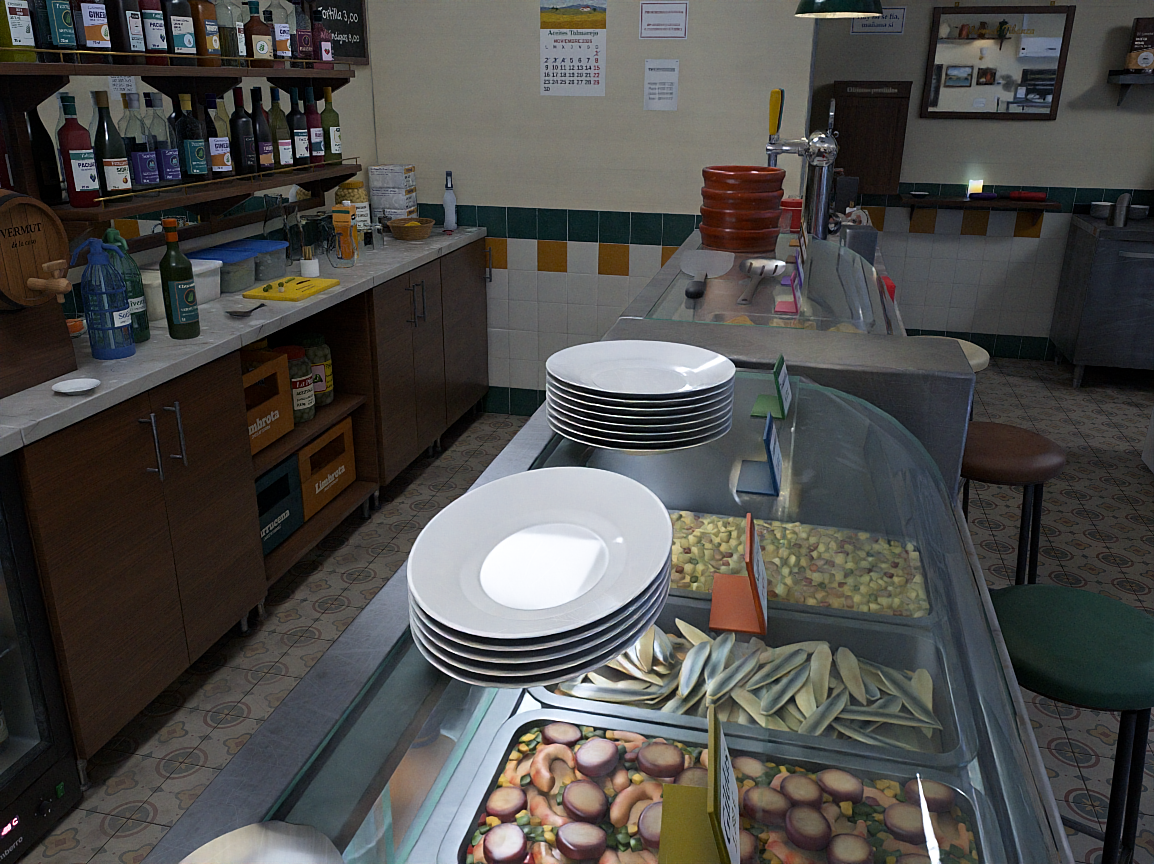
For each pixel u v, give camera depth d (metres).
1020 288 5.884
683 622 0.822
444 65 4.413
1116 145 5.511
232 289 3.168
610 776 0.608
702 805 0.383
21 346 2.160
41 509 2.034
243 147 3.297
